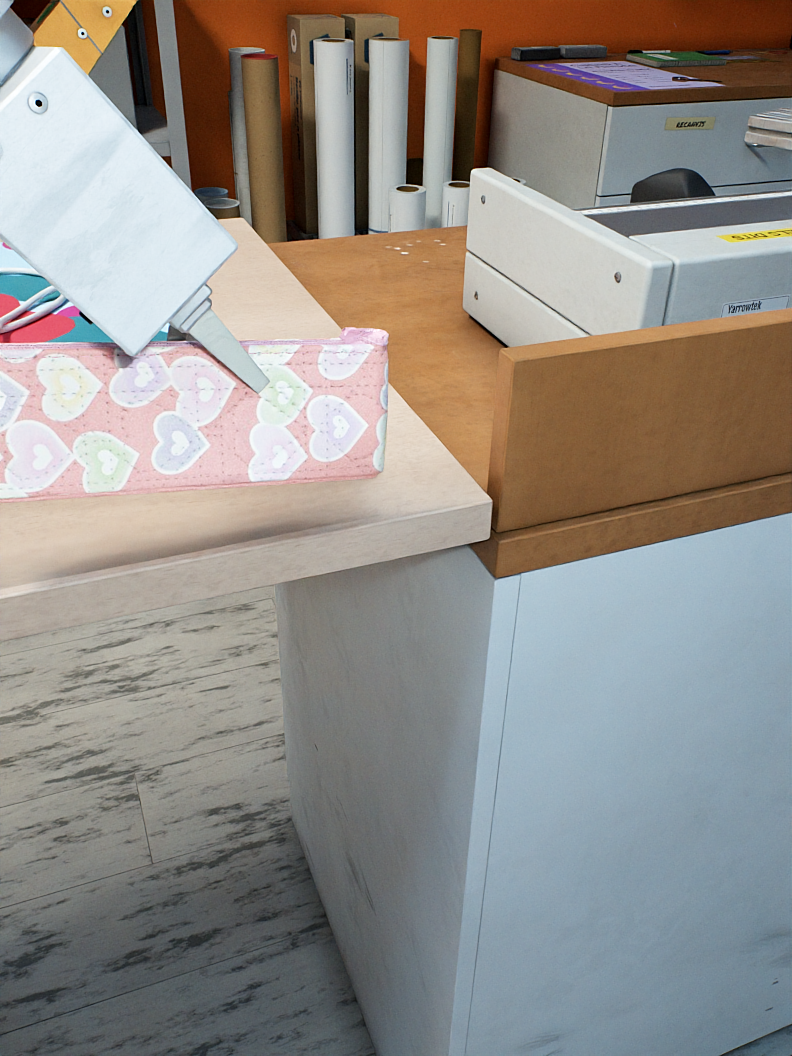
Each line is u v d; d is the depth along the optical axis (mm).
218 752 1614
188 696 1727
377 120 2217
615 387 519
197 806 1517
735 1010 1065
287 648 1247
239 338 708
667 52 2552
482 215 761
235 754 1611
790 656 717
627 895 825
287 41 2288
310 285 899
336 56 2092
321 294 879
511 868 732
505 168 2537
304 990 1263
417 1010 941
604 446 540
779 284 613
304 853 1441
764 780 805
